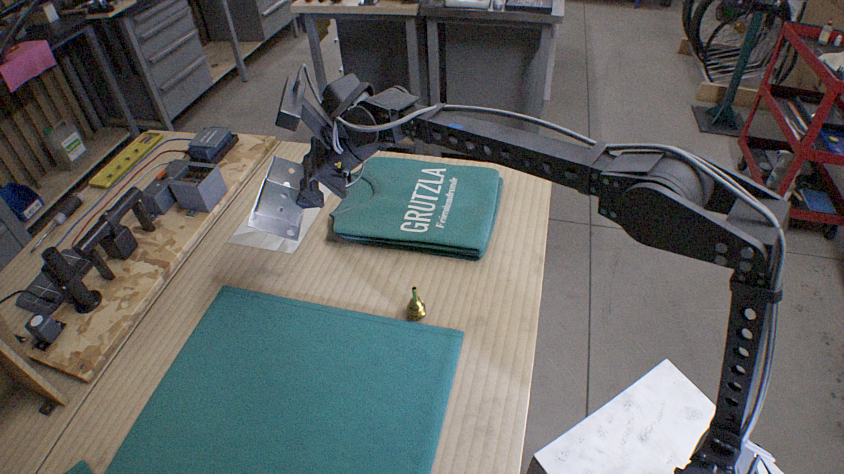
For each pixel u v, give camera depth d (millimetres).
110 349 811
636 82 3292
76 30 2185
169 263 956
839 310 1784
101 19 2351
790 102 2169
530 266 937
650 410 757
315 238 1020
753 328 404
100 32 2297
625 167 415
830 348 1658
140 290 904
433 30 2055
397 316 863
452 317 856
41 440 685
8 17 2054
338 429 705
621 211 415
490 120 2494
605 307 1887
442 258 963
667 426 734
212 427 708
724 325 1784
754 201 363
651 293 1924
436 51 2123
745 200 364
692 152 409
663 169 394
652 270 2015
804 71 2813
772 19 3196
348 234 984
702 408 751
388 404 733
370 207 1036
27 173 2467
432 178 1098
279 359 798
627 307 1880
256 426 710
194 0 3593
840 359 1617
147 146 1310
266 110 3193
